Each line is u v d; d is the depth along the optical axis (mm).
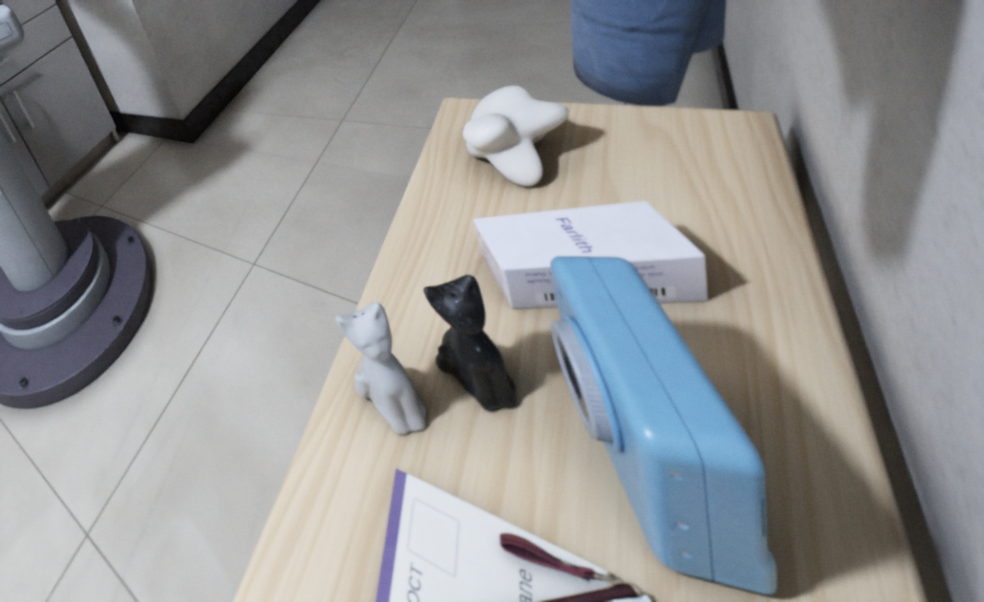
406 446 365
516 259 408
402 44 1713
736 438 226
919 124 235
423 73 1509
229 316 1027
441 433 364
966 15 191
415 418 368
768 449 293
